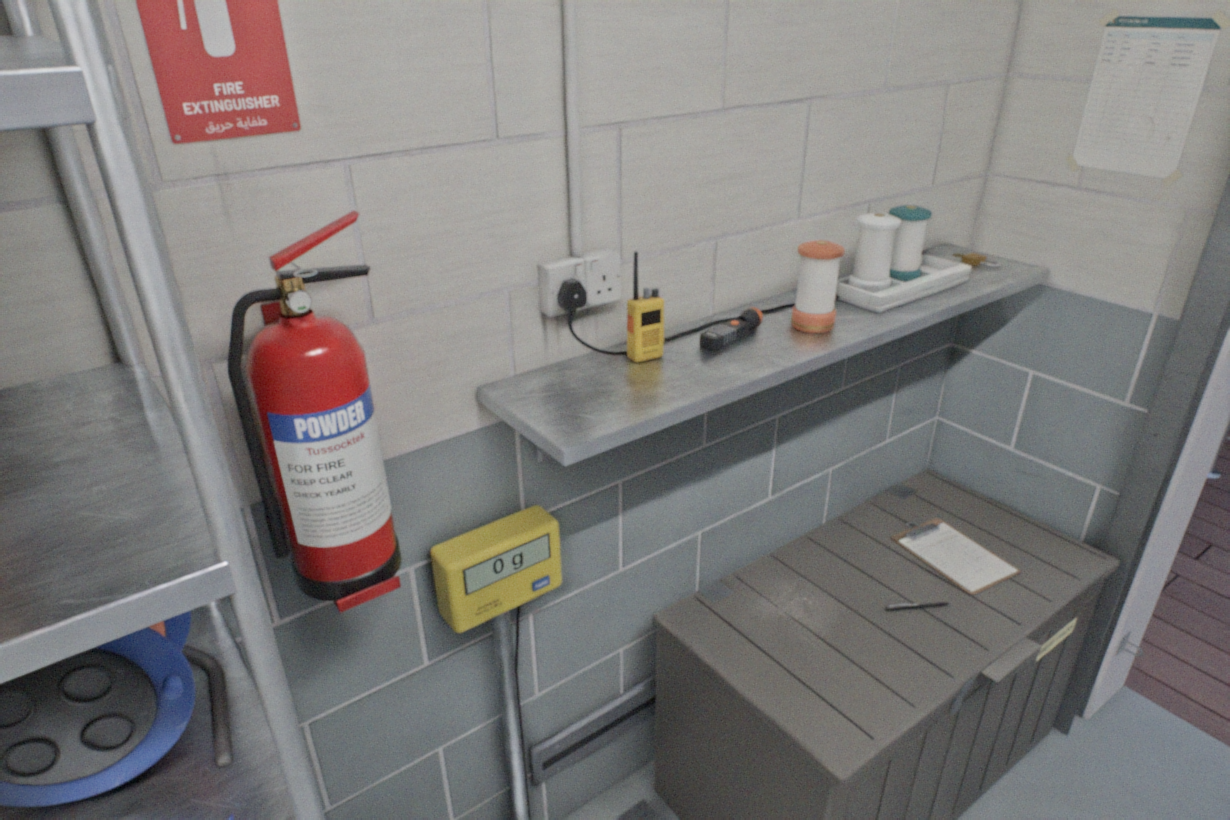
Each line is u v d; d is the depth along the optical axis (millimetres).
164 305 538
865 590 1778
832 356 1431
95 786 848
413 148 1109
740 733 1591
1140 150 1690
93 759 825
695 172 1423
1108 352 1862
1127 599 1999
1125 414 1871
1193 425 1765
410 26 1046
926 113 1744
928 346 2118
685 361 1392
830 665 1586
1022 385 2055
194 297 1016
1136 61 1650
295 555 1113
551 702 1748
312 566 1102
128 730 828
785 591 1780
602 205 1332
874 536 1949
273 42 958
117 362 992
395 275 1164
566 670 1737
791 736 1444
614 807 1977
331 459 1026
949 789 1770
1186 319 1630
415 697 1503
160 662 821
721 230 1514
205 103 941
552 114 1215
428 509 1357
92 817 864
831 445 2022
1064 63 1760
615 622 1774
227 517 621
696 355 1414
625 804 1984
